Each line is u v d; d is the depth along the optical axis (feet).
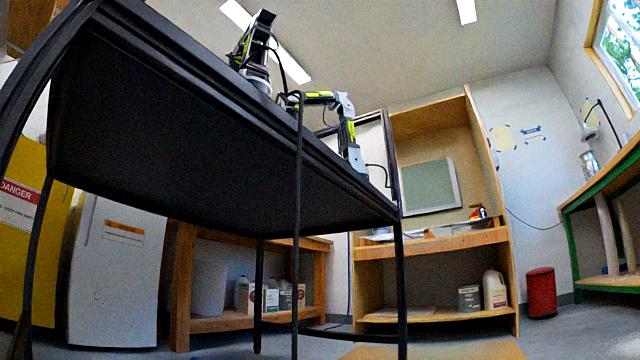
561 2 3.706
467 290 4.486
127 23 0.700
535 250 5.140
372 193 2.639
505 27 5.379
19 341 0.716
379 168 4.186
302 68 7.616
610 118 3.429
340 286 8.075
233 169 2.087
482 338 3.831
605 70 3.203
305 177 2.244
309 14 5.871
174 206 3.242
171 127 1.471
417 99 8.899
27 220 2.013
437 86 8.239
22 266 1.783
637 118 2.359
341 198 2.793
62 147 1.589
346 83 8.413
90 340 2.236
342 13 5.824
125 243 3.257
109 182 2.406
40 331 1.779
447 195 6.645
